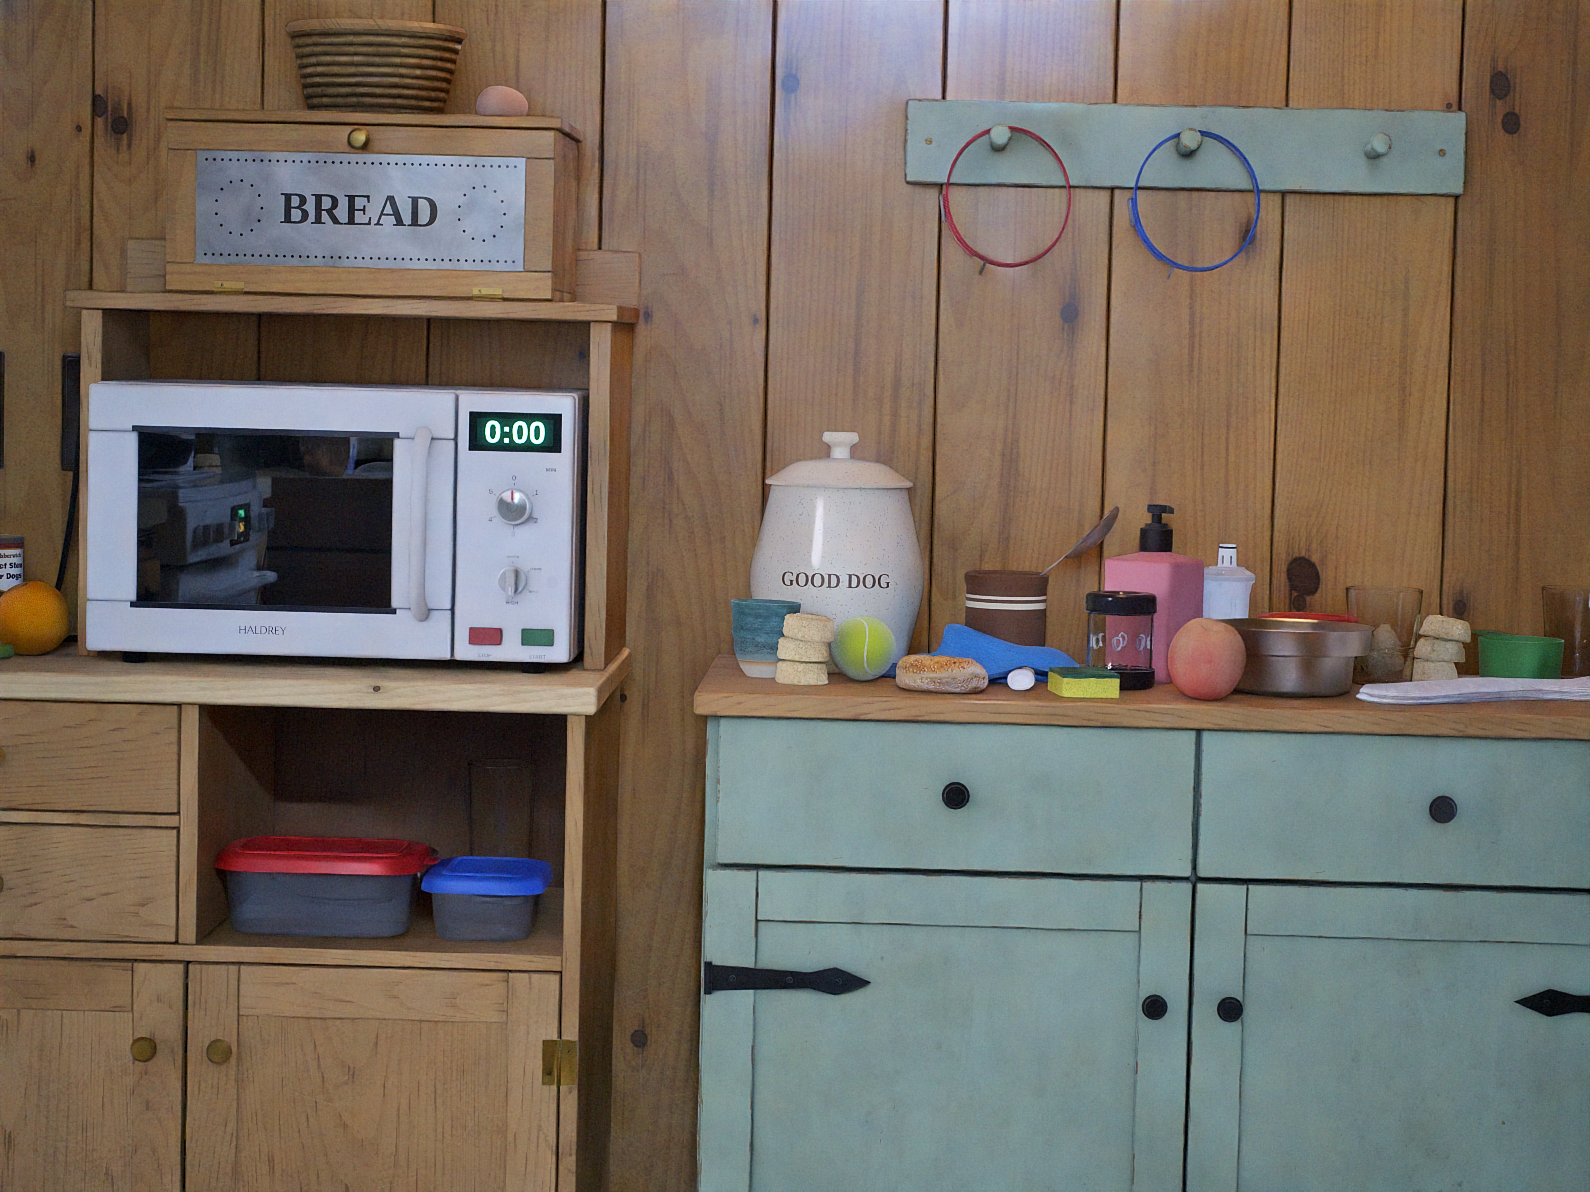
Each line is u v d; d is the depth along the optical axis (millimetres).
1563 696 3683
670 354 3988
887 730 3568
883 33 3956
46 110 3989
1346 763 3557
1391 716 3539
